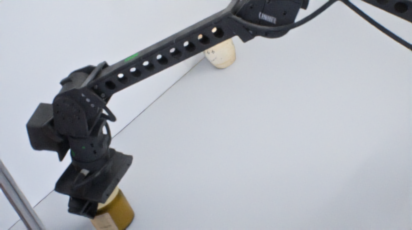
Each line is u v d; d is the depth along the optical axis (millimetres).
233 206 1834
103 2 2120
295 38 2185
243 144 1967
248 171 1894
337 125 1889
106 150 1840
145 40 2192
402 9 1494
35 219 1694
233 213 1818
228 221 1807
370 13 2137
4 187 1653
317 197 1757
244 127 2009
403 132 1794
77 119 1754
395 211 1650
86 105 1739
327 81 2011
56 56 2080
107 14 2130
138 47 2185
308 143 1884
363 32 2092
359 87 1952
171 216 1887
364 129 1846
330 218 1702
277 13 1505
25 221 1688
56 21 2067
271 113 2007
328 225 1691
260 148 1934
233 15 1531
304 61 2101
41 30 2052
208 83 2192
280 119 1979
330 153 1834
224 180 1904
